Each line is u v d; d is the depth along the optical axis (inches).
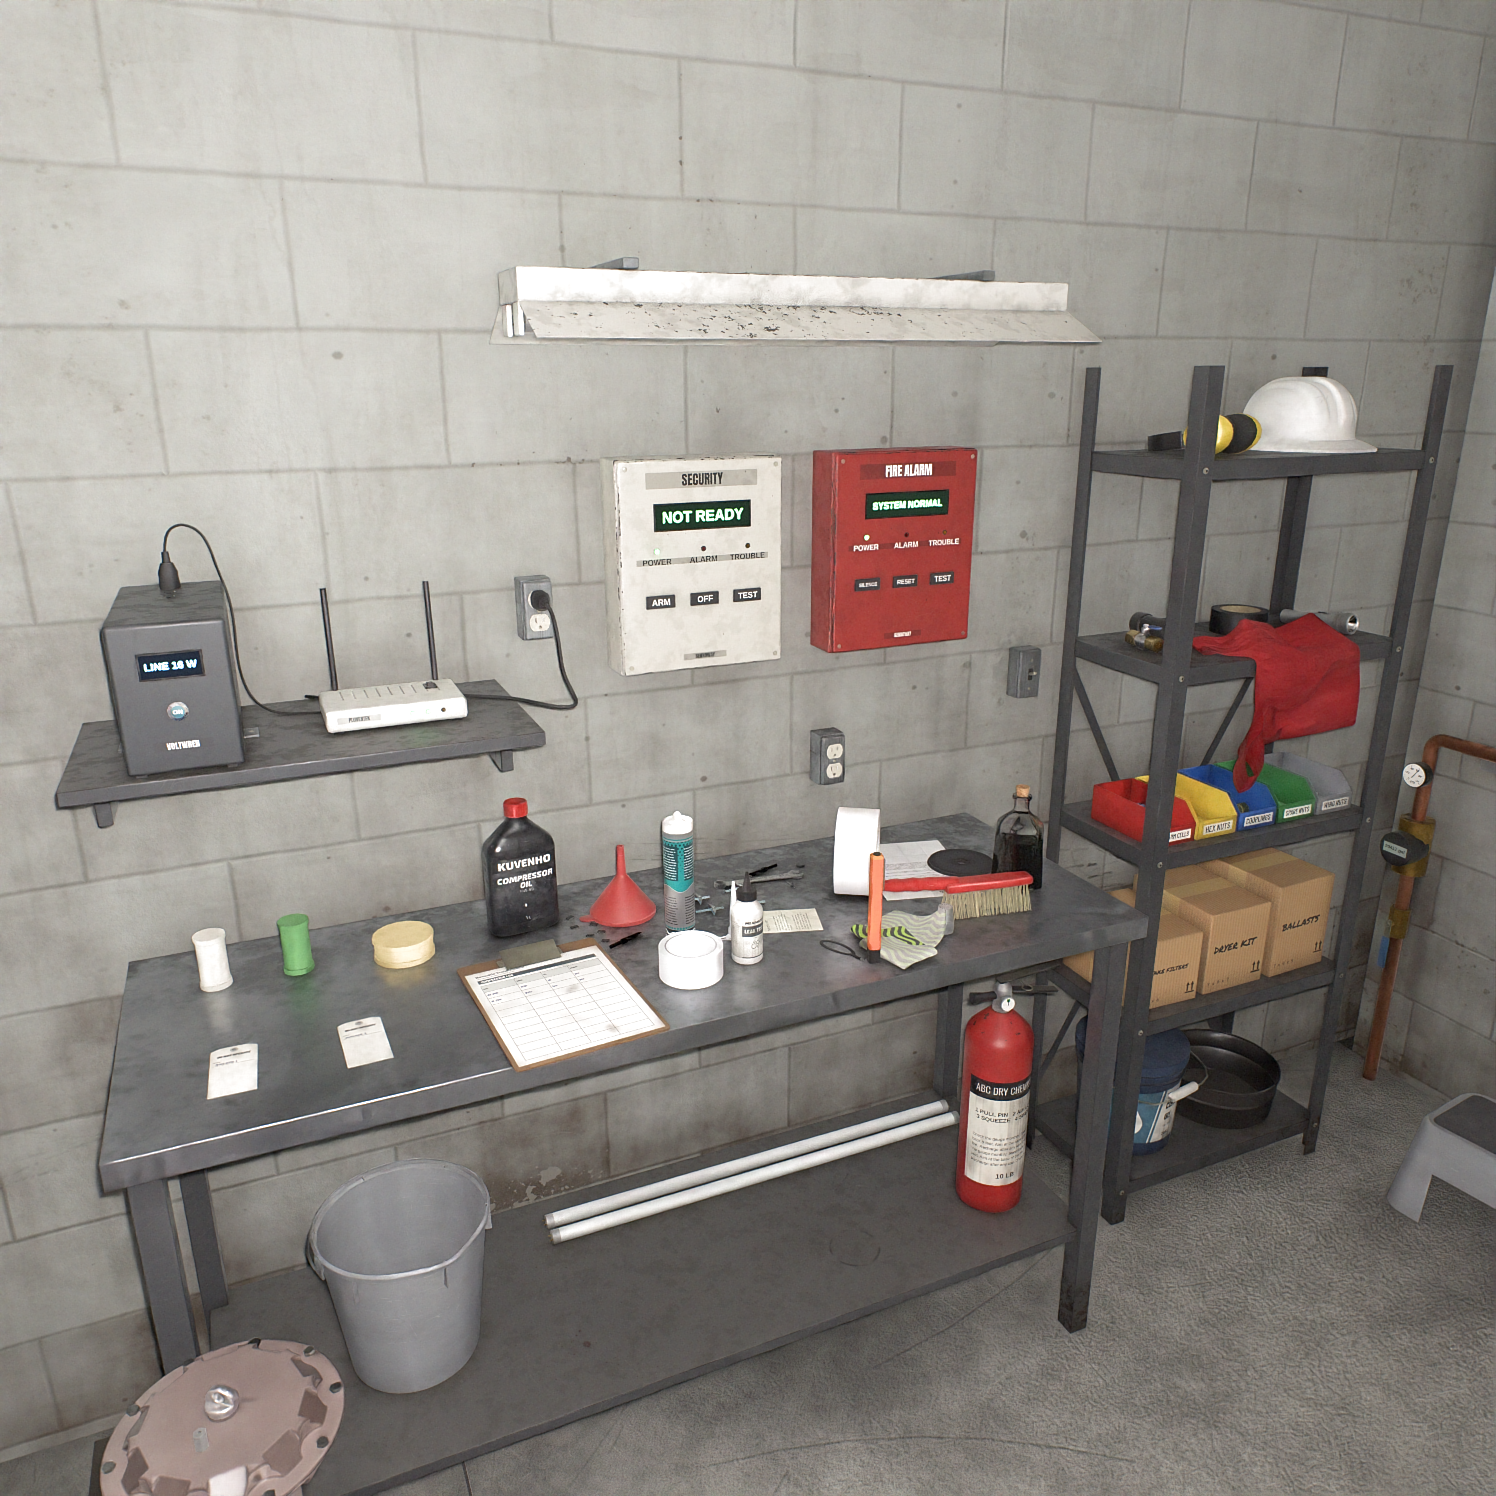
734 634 79.02
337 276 66.26
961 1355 86.30
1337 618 95.23
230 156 62.54
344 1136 81.70
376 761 61.65
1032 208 82.97
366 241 66.35
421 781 76.67
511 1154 87.74
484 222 68.59
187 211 62.46
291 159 63.73
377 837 76.54
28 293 60.65
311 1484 66.23
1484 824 107.96
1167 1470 77.13
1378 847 120.00
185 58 60.53
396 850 77.32
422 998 67.69
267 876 74.33
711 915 77.93
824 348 79.55
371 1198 76.94
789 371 78.99
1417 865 111.03
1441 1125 98.45
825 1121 98.29
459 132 66.70
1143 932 77.60
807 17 72.80
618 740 81.62
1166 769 86.55
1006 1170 86.15
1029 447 88.63
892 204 78.60
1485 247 102.06
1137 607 97.55
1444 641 109.24
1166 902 100.56
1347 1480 76.35
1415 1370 84.74
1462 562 106.63
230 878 73.41
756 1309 78.48
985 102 79.23
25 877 68.55
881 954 71.66
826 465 79.66
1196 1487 75.93
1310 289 95.40
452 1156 85.71
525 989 68.34
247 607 69.30
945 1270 81.80
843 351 80.18
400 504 71.18
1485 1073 111.11
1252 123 88.51
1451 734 109.80
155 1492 49.50
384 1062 61.36
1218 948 97.17
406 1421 70.21
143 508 65.60
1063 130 82.22
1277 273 93.55
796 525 82.50
